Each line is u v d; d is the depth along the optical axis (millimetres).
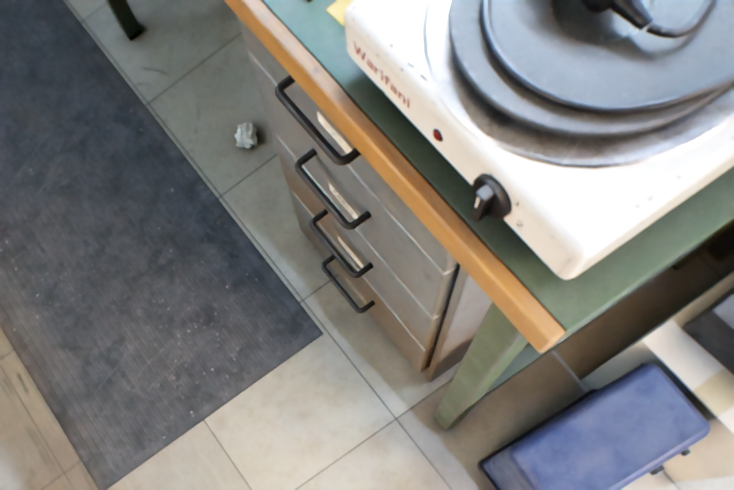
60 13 1629
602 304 426
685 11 375
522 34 393
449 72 411
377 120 484
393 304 1014
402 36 425
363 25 434
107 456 1375
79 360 1430
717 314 826
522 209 398
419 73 417
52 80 1594
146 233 1457
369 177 708
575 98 379
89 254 1477
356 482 1260
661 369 889
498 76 391
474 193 427
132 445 1366
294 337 1338
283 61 536
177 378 1376
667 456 863
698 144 373
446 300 815
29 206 1536
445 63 413
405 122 479
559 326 430
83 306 1456
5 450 1430
